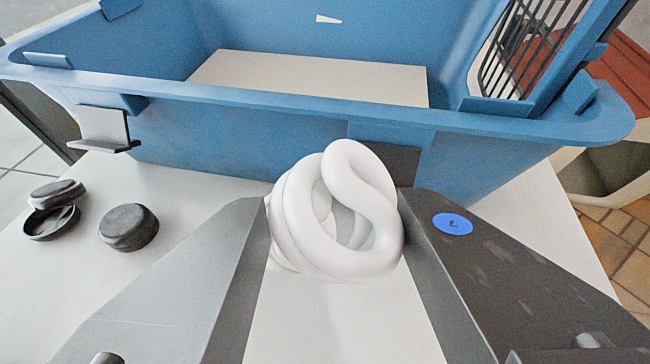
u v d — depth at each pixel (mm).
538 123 154
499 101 157
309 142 217
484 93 339
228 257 81
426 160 206
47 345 202
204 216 275
